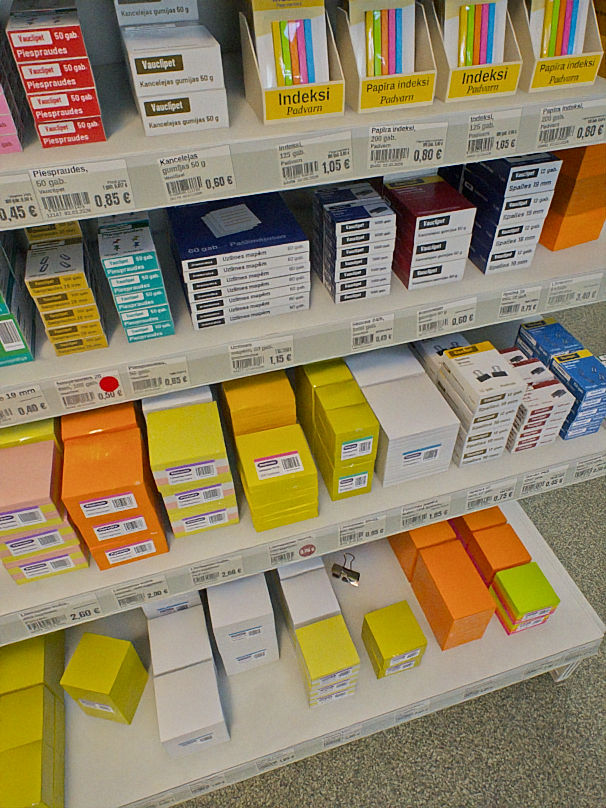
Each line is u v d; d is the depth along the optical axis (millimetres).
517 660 954
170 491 599
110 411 617
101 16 601
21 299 581
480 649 968
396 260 673
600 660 1195
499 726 1109
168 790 835
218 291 585
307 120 491
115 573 627
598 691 1152
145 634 995
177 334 606
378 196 615
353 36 492
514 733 1100
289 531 662
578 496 1495
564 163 660
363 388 703
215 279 575
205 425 600
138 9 487
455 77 505
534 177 607
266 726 888
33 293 529
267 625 855
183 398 629
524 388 651
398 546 1068
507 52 529
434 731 1104
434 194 635
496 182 619
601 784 1039
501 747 1083
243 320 620
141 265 541
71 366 571
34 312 631
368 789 1038
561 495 1498
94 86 433
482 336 919
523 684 1163
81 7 591
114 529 589
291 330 610
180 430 595
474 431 680
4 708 819
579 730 1102
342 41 500
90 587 616
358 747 1086
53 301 541
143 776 843
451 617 890
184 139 463
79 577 624
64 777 843
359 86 486
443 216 605
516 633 986
